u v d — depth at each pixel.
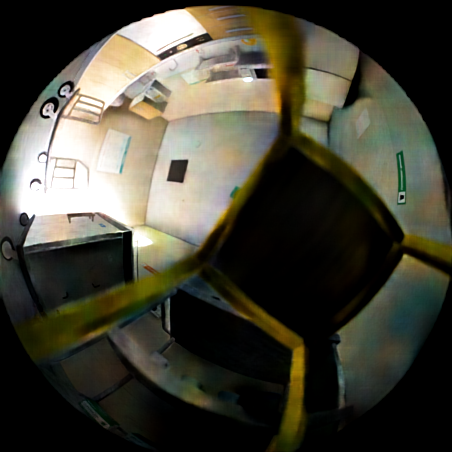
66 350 0.093
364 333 0.297
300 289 0.292
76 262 0.471
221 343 0.515
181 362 0.564
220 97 1.692
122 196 2.459
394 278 0.256
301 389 0.129
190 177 2.603
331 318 0.254
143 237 2.411
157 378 0.170
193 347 0.597
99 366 0.290
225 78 1.046
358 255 0.227
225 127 2.195
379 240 0.197
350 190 0.222
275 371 0.424
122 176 2.291
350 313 0.209
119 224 0.872
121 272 0.799
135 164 2.468
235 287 0.353
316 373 0.423
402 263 0.227
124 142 1.977
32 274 0.182
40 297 0.207
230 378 0.510
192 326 0.566
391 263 0.158
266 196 0.303
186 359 0.595
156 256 1.851
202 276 0.354
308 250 0.279
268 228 0.310
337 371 0.185
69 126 0.768
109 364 0.344
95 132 1.318
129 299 0.162
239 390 0.428
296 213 0.282
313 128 1.598
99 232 0.623
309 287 0.283
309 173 0.257
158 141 2.746
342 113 0.830
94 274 0.593
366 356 0.192
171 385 0.164
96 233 0.596
